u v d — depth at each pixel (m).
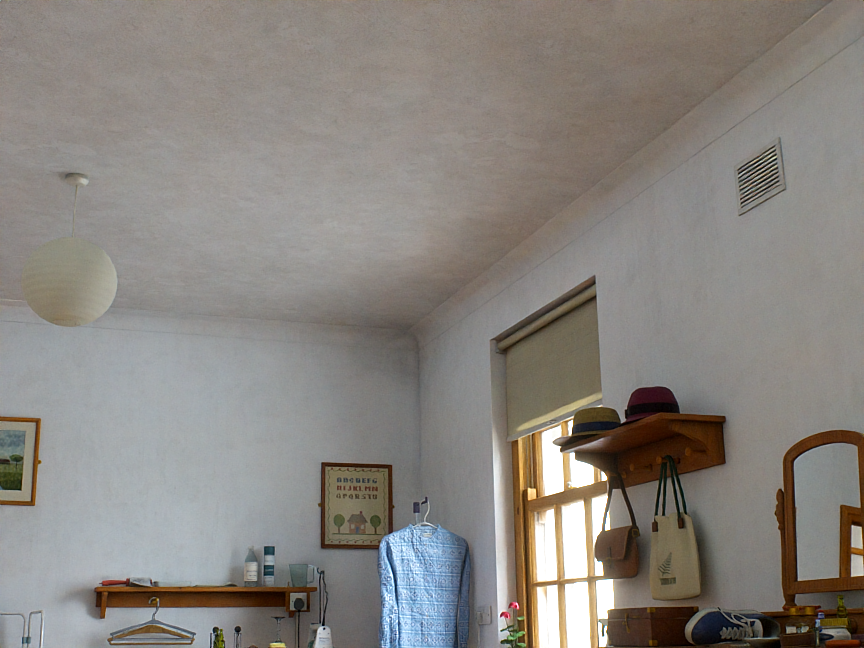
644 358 4.106
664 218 4.044
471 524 5.566
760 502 3.393
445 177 4.282
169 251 5.055
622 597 4.126
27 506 5.601
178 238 4.891
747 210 3.554
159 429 5.916
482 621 5.318
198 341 6.104
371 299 5.838
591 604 4.592
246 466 6.021
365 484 6.210
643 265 4.162
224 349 6.141
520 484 5.269
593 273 4.534
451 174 4.255
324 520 6.079
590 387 4.628
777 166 3.422
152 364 5.989
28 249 4.995
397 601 5.324
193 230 4.798
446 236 4.924
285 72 3.457
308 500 6.088
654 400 3.670
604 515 4.167
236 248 5.031
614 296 4.355
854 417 3.029
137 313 5.980
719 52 3.374
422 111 3.734
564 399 4.845
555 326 4.994
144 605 5.652
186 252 5.072
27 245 4.943
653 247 4.103
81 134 3.856
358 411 6.309
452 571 5.443
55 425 5.744
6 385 5.712
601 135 3.937
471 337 5.751
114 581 5.538
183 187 4.334
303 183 4.317
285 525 6.012
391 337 6.464
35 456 5.660
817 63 3.278
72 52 3.310
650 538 3.974
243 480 5.997
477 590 5.431
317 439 6.190
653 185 4.134
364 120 3.793
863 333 3.020
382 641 5.255
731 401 3.574
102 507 5.721
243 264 5.251
